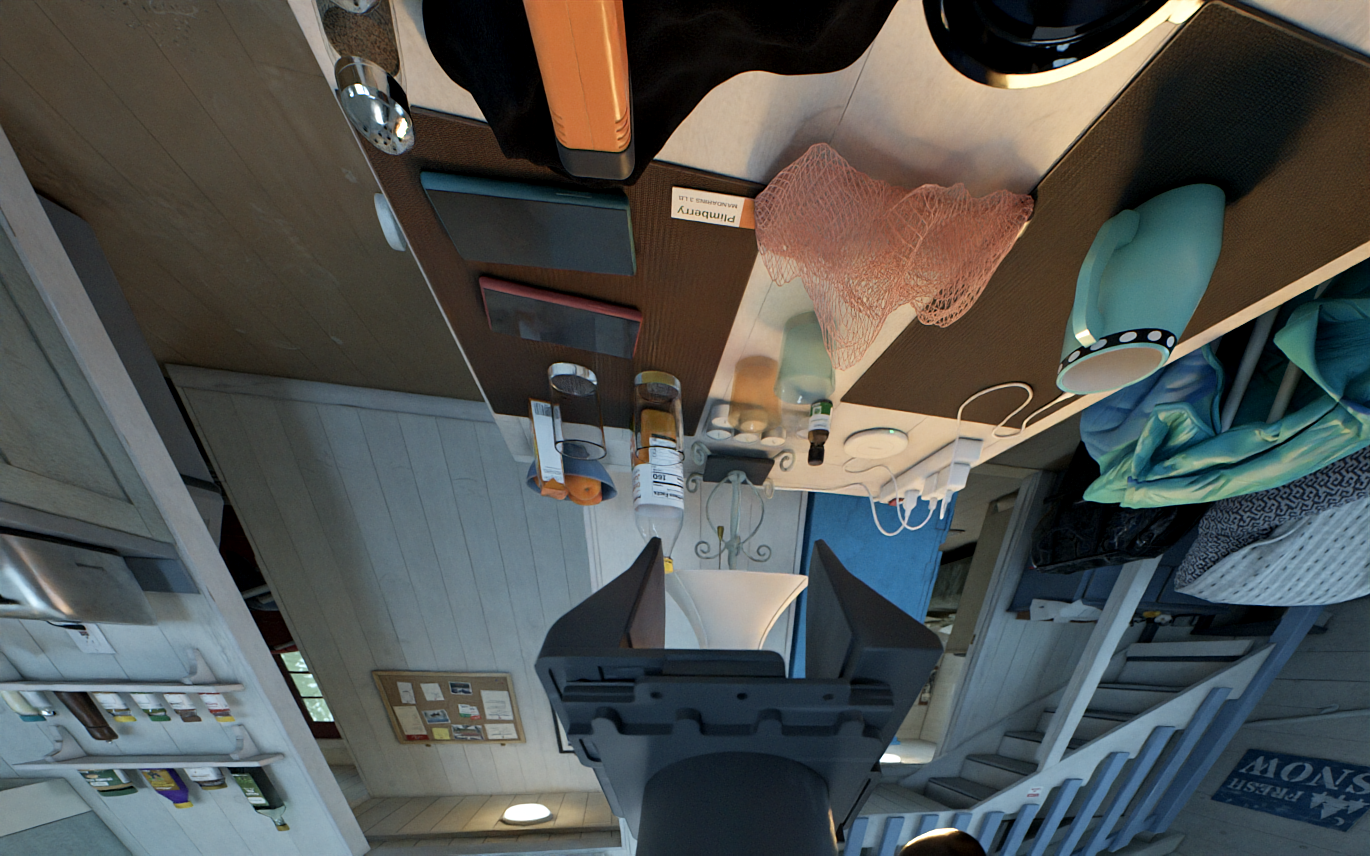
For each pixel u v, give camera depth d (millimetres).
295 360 1609
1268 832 3078
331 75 288
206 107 863
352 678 2318
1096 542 1821
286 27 749
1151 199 346
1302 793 2888
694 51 255
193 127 897
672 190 351
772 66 266
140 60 796
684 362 555
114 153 948
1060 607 2400
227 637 1253
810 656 161
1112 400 633
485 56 254
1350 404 455
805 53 259
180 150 939
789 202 348
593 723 111
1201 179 335
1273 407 532
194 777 1361
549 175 343
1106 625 2153
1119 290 366
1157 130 305
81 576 960
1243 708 2523
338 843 1654
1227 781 3242
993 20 132
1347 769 2699
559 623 118
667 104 282
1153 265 352
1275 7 249
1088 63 137
